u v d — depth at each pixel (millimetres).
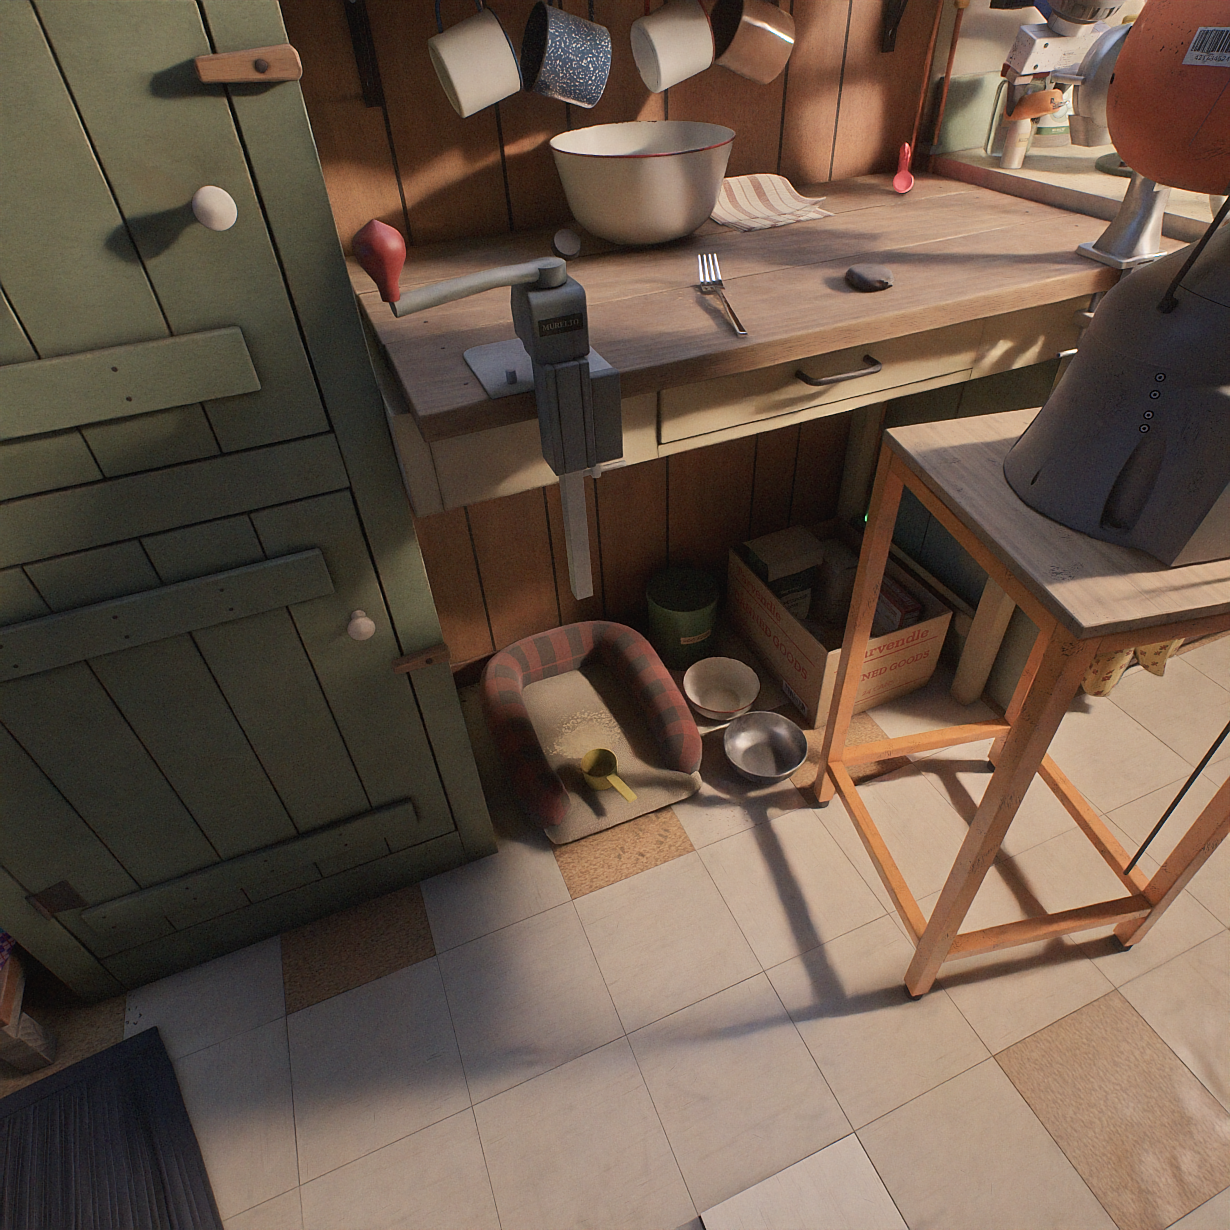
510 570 1534
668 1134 1018
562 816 1339
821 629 1585
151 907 1090
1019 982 1145
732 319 815
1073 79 868
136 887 1072
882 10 1177
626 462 901
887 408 1616
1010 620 1461
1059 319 1033
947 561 1577
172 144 617
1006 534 755
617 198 956
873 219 1110
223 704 949
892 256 976
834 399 960
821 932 1216
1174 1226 923
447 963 1205
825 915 1237
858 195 1217
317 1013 1156
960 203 1155
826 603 1714
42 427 688
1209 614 674
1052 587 691
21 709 852
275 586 869
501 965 1199
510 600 1579
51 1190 995
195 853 1077
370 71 962
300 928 1260
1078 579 698
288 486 819
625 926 1238
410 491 816
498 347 796
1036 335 1035
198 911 1148
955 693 1567
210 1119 1055
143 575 815
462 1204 970
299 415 780
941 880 1274
